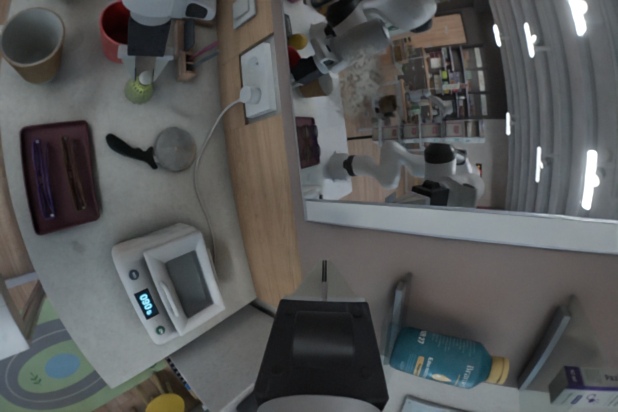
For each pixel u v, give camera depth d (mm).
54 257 232
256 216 530
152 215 396
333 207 357
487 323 255
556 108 139
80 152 262
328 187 354
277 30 331
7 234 440
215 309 409
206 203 503
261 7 345
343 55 271
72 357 638
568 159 145
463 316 278
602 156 116
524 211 192
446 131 228
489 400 285
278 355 95
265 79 388
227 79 464
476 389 302
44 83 178
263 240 540
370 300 379
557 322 172
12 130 152
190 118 443
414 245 304
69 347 638
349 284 399
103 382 750
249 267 623
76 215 266
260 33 368
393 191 292
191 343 505
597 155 120
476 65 181
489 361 203
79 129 253
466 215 238
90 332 273
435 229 267
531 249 201
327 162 342
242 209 559
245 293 618
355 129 298
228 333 551
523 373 215
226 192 549
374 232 339
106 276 315
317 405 64
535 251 198
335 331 95
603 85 93
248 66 409
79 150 260
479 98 192
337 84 291
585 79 106
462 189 235
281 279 543
